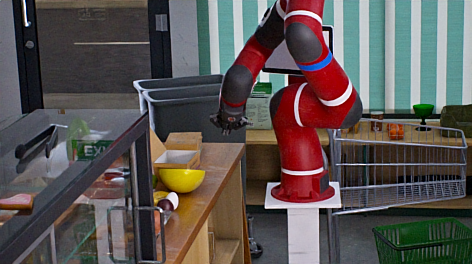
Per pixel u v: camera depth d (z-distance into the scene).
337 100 2.937
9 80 6.437
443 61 5.939
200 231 3.314
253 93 5.980
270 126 5.987
